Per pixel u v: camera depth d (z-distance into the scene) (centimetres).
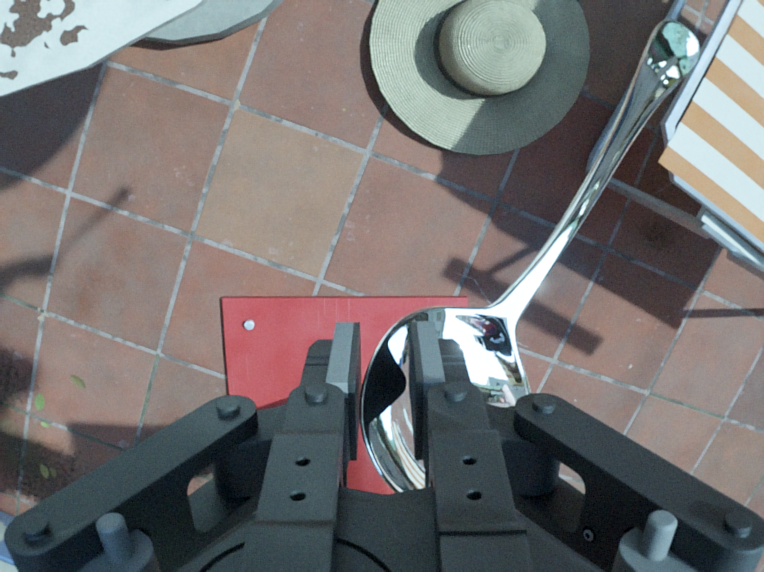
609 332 118.7
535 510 12.1
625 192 96.6
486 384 19.0
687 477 9.7
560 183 109.1
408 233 110.4
